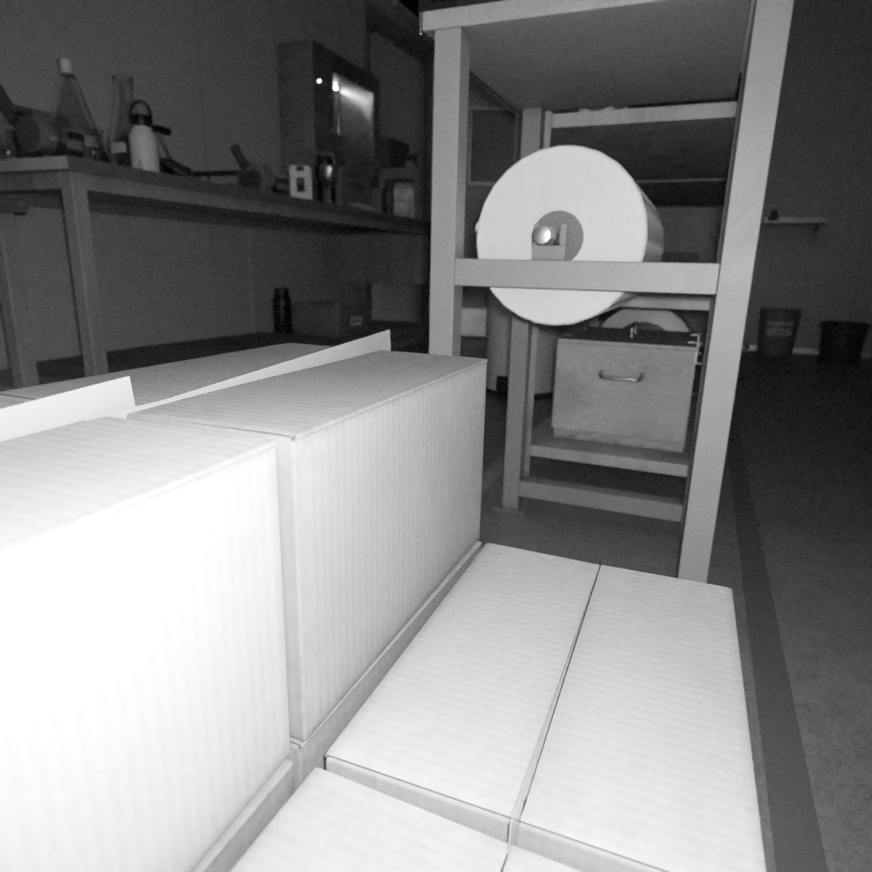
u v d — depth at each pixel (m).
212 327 2.901
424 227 3.294
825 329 4.226
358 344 0.565
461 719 0.370
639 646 0.446
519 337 1.410
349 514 0.361
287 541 0.317
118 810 0.228
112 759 0.222
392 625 0.439
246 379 0.429
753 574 1.225
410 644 0.443
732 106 1.301
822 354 4.300
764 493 1.678
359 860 0.281
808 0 4.080
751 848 0.292
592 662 0.427
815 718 0.833
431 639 0.448
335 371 0.481
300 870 0.276
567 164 0.908
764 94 0.745
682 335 1.779
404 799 0.327
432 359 0.552
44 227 2.115
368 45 3.835
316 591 0.338
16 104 1.983
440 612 0.484
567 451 1.615
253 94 2.965
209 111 2.726
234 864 0.298
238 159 2.331
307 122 3.116
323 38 3.414
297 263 3.443
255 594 0.291
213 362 0.509
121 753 0.226
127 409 0.341
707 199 2.809
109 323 2.393
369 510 0.384
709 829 0.301
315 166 2.718
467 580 0.534
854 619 1.075
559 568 0.560
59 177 1.477
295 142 3.167
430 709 0.378
